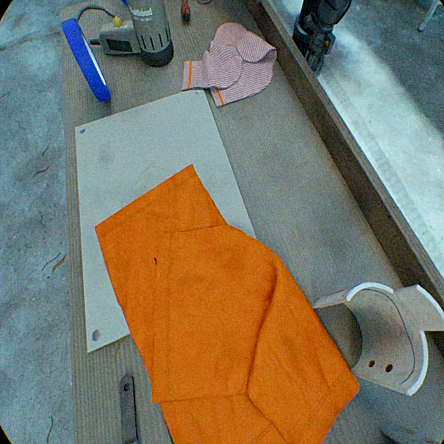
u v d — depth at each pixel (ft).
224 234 1.131
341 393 0.921
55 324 3.434
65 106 1.557
